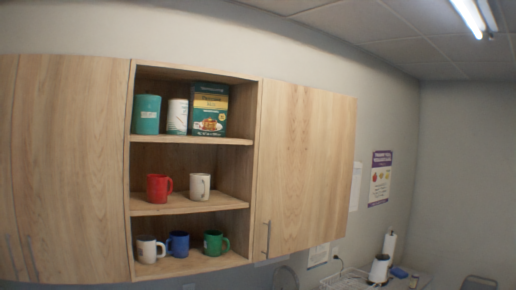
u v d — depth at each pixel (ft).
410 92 8.524
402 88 8.166
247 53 4.902
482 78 6.938
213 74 3.459
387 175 7.850
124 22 3.614
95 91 2.604
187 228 4.362
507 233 6.079
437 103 8.489
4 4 2.250
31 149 2.198
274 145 4.012
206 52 4.457
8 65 1.909
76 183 2.536
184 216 4.324
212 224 4.620
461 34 4.317
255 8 4.839
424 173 8.871
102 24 3.414
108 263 2.750
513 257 5.683
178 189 4.246
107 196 2.754
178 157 4.218
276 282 5.688
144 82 3.819
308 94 4.320
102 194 2.719
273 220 4.100
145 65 2.929
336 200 4.886
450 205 7.989
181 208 3.325
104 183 2.730
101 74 2.623
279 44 5.289
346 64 6.462
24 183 2.148
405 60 7.050
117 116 2.777
